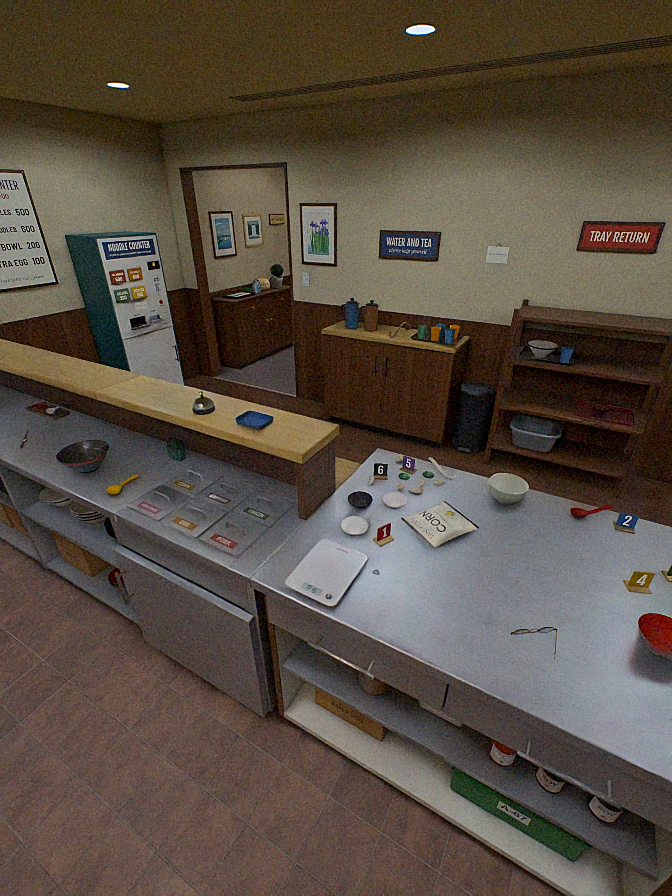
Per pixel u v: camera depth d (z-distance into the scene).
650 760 0.843
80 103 3.172
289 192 3.635
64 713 1.741
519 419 3.428
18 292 3.346
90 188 3.614
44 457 1.850
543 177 2.748
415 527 1.402
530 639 1.077
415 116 2.948
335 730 1.563
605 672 1.001
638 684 0.976
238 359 5.288
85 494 1.615
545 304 3.056
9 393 2.474
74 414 2.227
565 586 1.225
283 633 1.440
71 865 1.342
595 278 2.845
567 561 1.311
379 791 1.510
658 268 2.664
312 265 3.827
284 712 1.619
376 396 3.639
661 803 0.861
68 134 3.377
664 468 3.139
